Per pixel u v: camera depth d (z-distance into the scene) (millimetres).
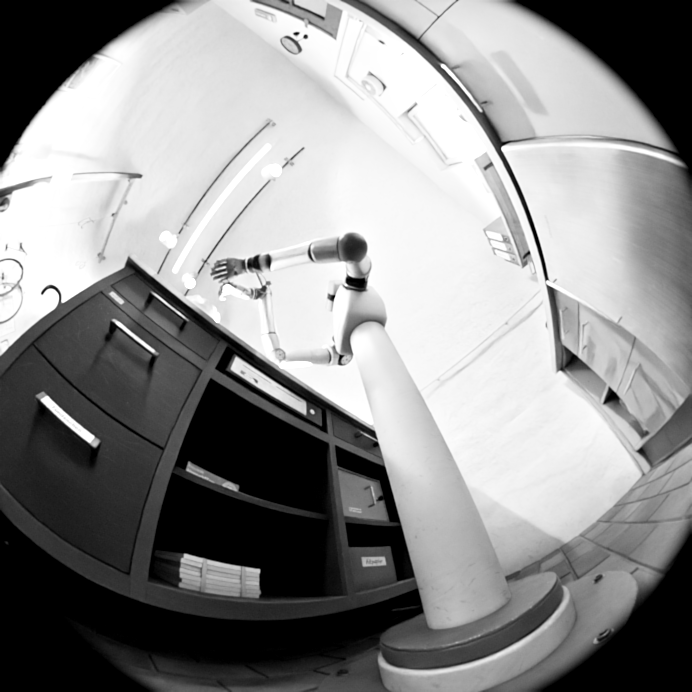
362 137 1781
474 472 1208
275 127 1629
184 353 532
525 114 227
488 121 348
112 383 312
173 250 2196
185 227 2047
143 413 345
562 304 683
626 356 397
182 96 918
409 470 390
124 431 287
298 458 882
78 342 268
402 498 368
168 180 1614
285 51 872
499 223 1249
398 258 2034
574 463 757
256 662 177
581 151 168
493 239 1336
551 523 671
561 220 387
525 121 247
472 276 1717
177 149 1398
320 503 657
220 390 645
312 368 2369
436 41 163
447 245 1843
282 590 489
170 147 1335
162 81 608
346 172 1962
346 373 2176
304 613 274
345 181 2000
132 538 178
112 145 844
